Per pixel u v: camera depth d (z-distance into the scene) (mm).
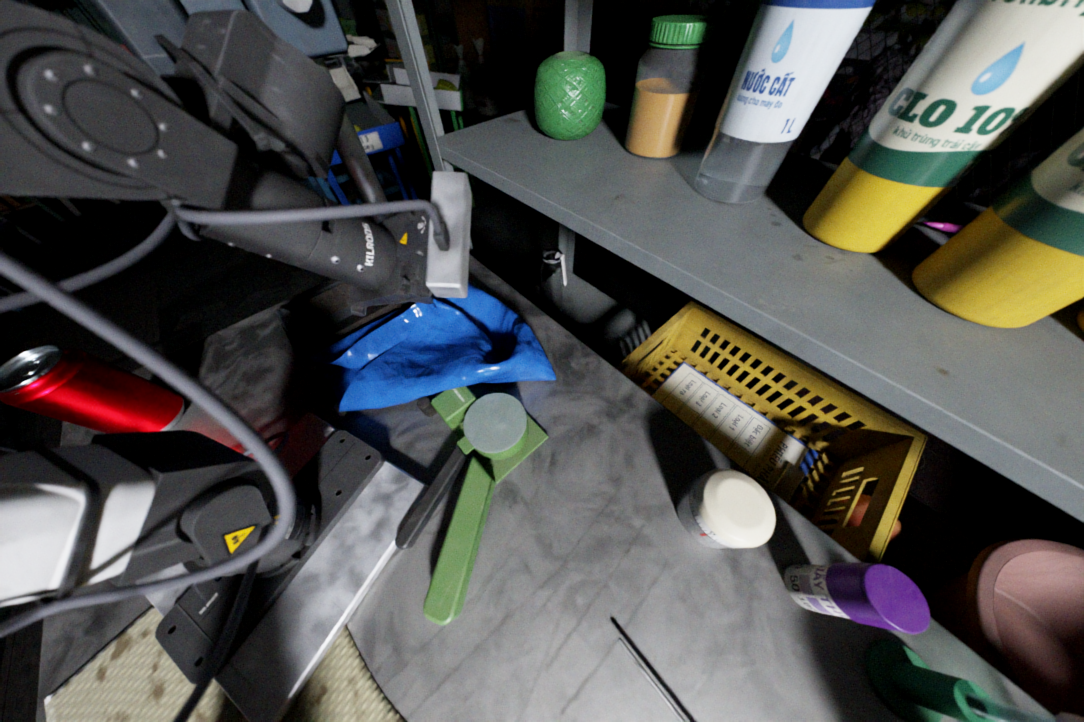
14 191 96
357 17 6468
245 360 416
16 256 2065
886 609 178
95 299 1738
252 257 1937
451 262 203
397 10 353
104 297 1746
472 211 2178
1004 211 193
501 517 290
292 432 335
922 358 206
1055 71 165
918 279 242
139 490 147
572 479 309
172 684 227
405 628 244
